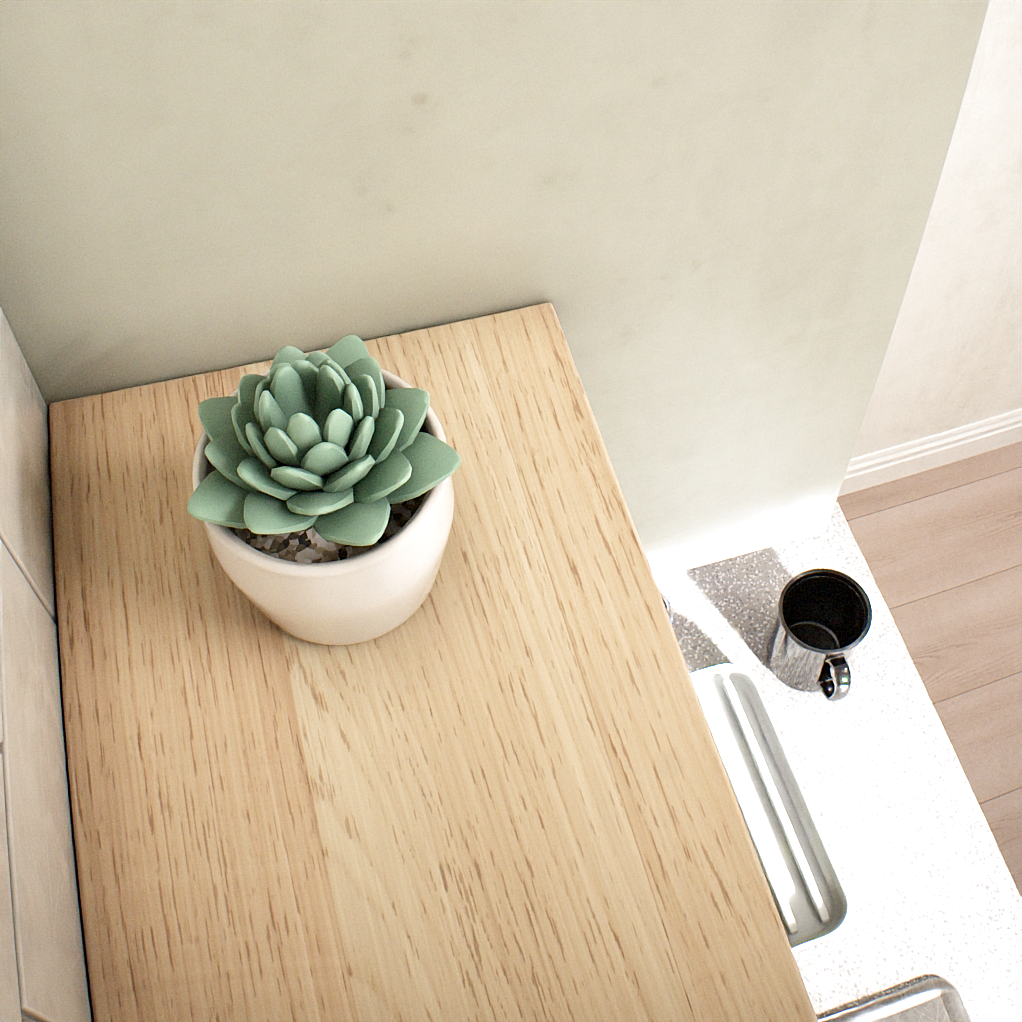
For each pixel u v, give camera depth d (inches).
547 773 14.96
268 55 15.94
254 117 16.56
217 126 16.50
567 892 13.85
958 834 40.57
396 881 13.99
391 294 19.62
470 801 14.72
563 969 13.17
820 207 20.85
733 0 17.26
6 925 11.09
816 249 21.61
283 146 17.03
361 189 17.94
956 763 42.53
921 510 90.46
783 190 20.30
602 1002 12.87
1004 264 77.27
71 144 16.06
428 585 16.13
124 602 16.73
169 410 19.09
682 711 15.50
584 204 19.32
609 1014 12.77
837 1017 36.16
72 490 18.05
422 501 14.96
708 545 28.27
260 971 13.16
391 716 15.56
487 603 16.72
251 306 19.01
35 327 18.16
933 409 87.66
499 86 17.28
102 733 15.33
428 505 14.88
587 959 13.25
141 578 17.01
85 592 16.83
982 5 18.55
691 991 12.92
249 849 14.26
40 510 17.30
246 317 19.15
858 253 22.02
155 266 17.94
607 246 20.13
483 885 13.94
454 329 20.15
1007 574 86.13
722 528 27.86
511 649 16.22
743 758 43.13
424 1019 12.77
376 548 14.48
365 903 13.79
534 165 18.48
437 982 13.09
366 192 18.01
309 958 13.29
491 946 13.40
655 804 14.62
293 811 14.63
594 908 13.70
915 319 78.73
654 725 15.38
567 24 16.83
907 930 38.24
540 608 16.65
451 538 17.46
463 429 18.78
